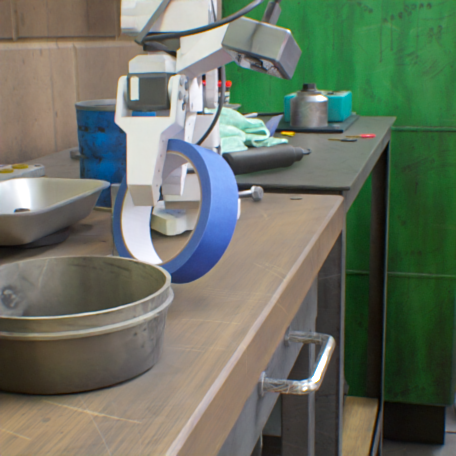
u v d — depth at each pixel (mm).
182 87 558
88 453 365
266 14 551
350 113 1775
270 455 1605
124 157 855
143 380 443
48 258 520
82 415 403
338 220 907
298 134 1542
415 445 2216
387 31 1958
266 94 2064
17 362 418
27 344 413
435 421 2206
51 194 825
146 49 568
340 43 1991
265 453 1611
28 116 1296
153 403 415
